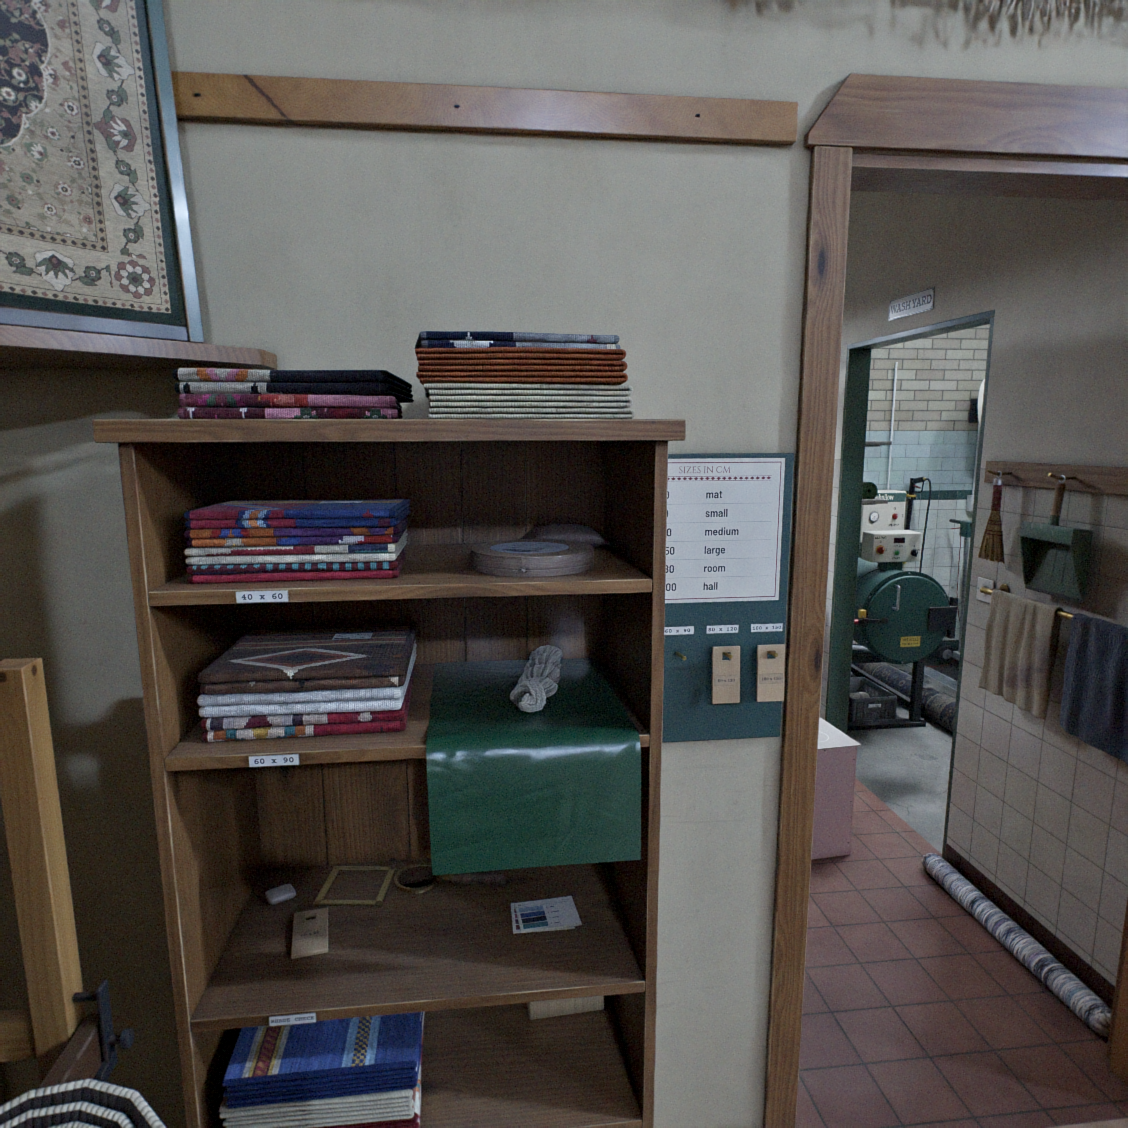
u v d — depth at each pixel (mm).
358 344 1454
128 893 1584
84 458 1431
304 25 1352
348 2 1354
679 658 1619
